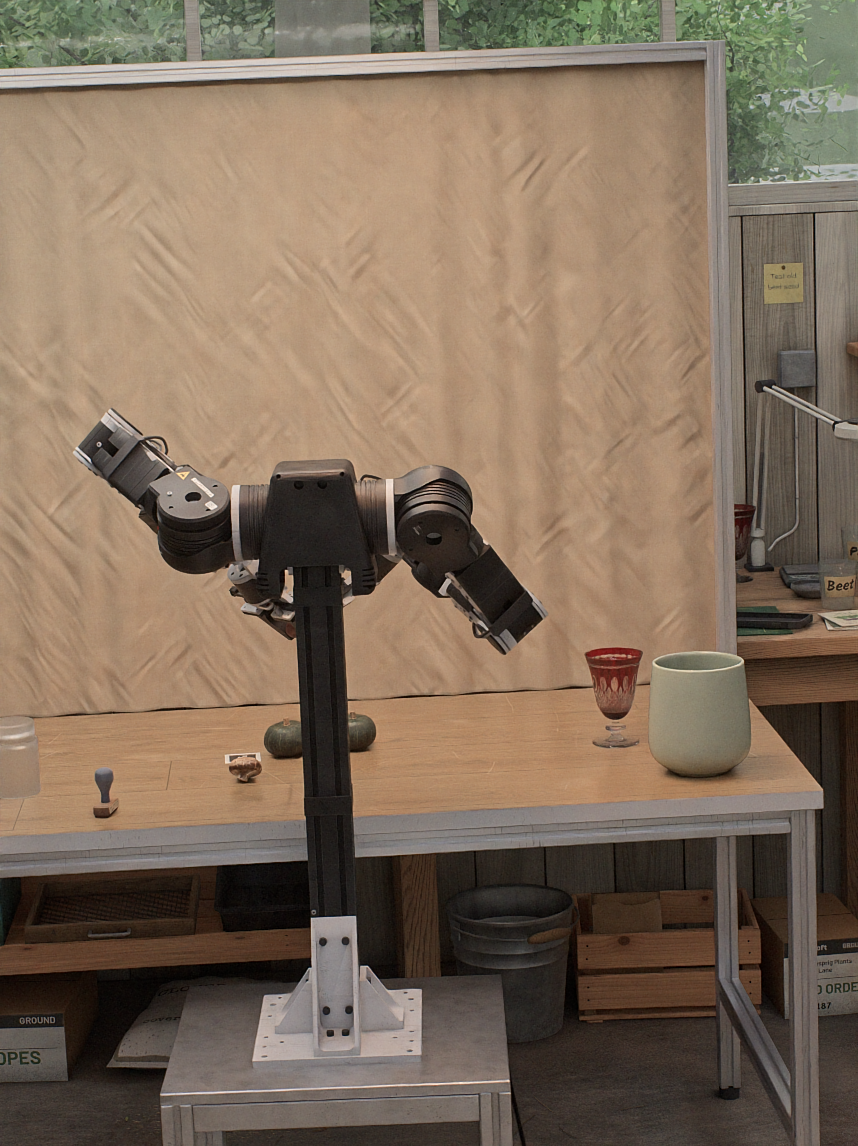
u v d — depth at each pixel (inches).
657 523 166.07
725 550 165.25
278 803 142.50
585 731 155.89
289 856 139.80
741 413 194.52
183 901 188.55
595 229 162.04
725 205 160.90
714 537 165.74
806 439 195.15
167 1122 127.32
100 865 139.24
